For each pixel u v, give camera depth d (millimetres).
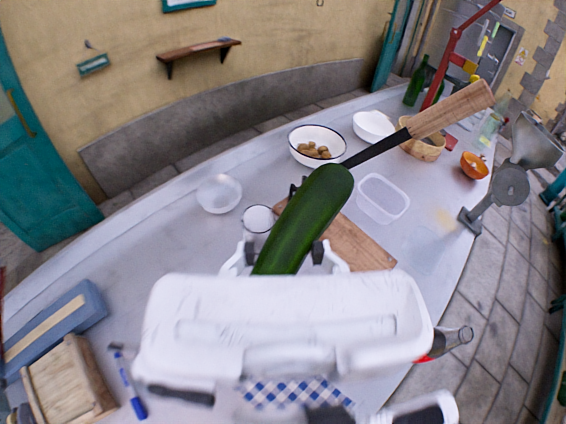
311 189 201
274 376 119
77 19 648
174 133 1704
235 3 1253
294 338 124
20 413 133
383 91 967
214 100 1764
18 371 193
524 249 1567
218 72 1626
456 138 899
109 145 1335
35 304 324
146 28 1002
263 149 668
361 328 127
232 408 293
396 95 1107
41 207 1033
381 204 589
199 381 107
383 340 116
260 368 114
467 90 162
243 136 2179
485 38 640
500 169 382
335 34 2122
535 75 2041
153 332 117
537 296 1239
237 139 2144
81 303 316
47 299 341
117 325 350
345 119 850
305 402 306
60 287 367
